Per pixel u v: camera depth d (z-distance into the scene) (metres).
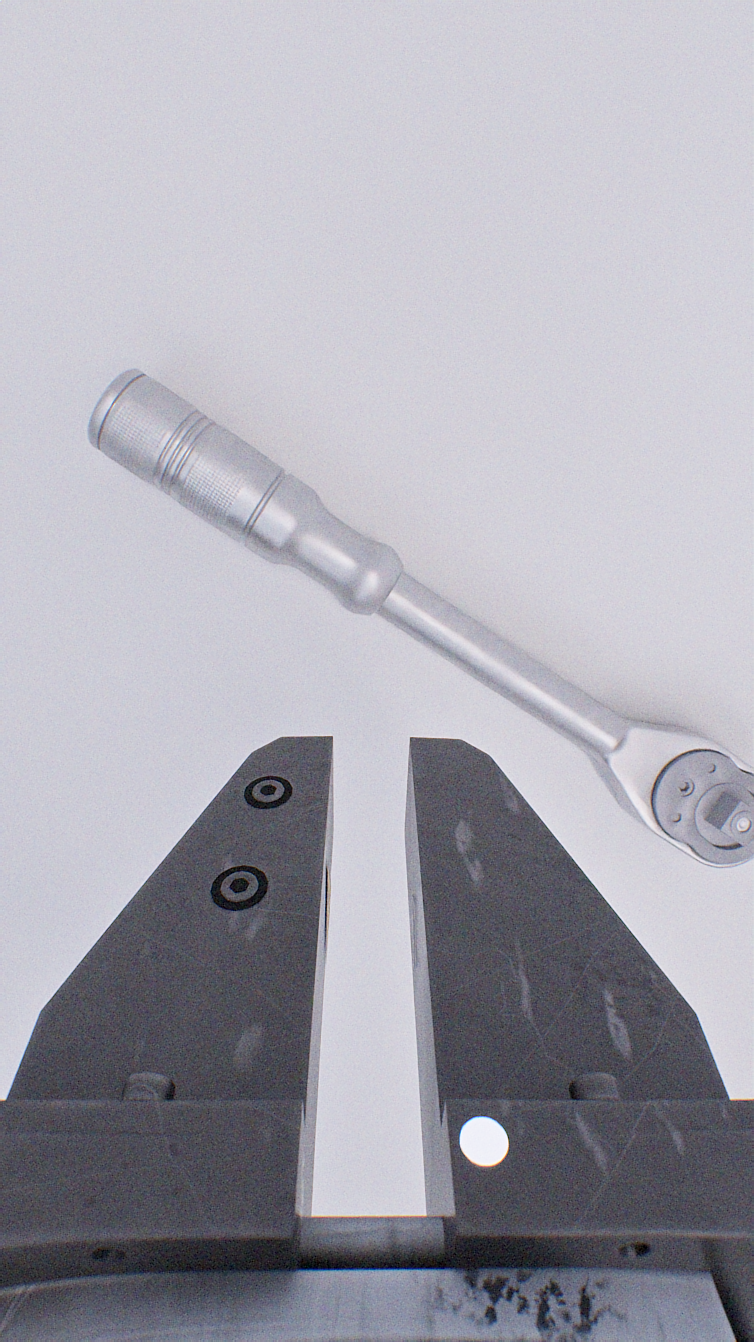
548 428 0.245
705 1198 0.069
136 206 0.222
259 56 0.220
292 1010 0.092
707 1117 0.076
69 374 0.227
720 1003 0.284
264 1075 0.085
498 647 0.233
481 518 0.247
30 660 0.238
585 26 0.228
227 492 0.211
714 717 0.266
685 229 0.241
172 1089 0.079
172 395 0.213
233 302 0.229
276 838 0.117
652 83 0.233
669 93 0.234
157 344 0.229
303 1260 0.074
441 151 0.229
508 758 0.260
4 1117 0.073
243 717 0.248
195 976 0.095
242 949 0.099
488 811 0.123
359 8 0.221
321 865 0.112
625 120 0.234
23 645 0.237
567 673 0.258
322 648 0.248
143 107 0.218
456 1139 0.073
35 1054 0.086
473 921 0.104
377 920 0.264
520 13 0.226
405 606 0.227
